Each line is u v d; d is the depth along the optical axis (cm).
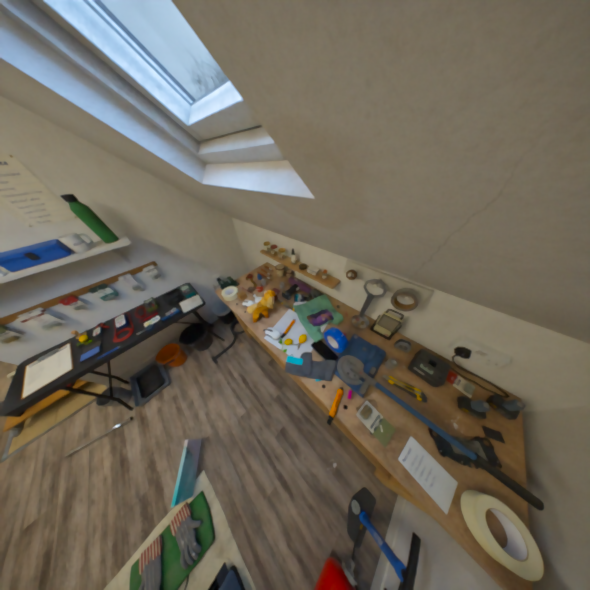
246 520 93.2
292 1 7.8
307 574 80.1
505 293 33.8
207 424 128.1
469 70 7.5
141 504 100.3
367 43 8.1
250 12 8.9
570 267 17.5
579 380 48.5
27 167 74.5
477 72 7.5
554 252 16.4
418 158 12.9
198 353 175.5
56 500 104.0
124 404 132.6
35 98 45.6
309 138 15.8
